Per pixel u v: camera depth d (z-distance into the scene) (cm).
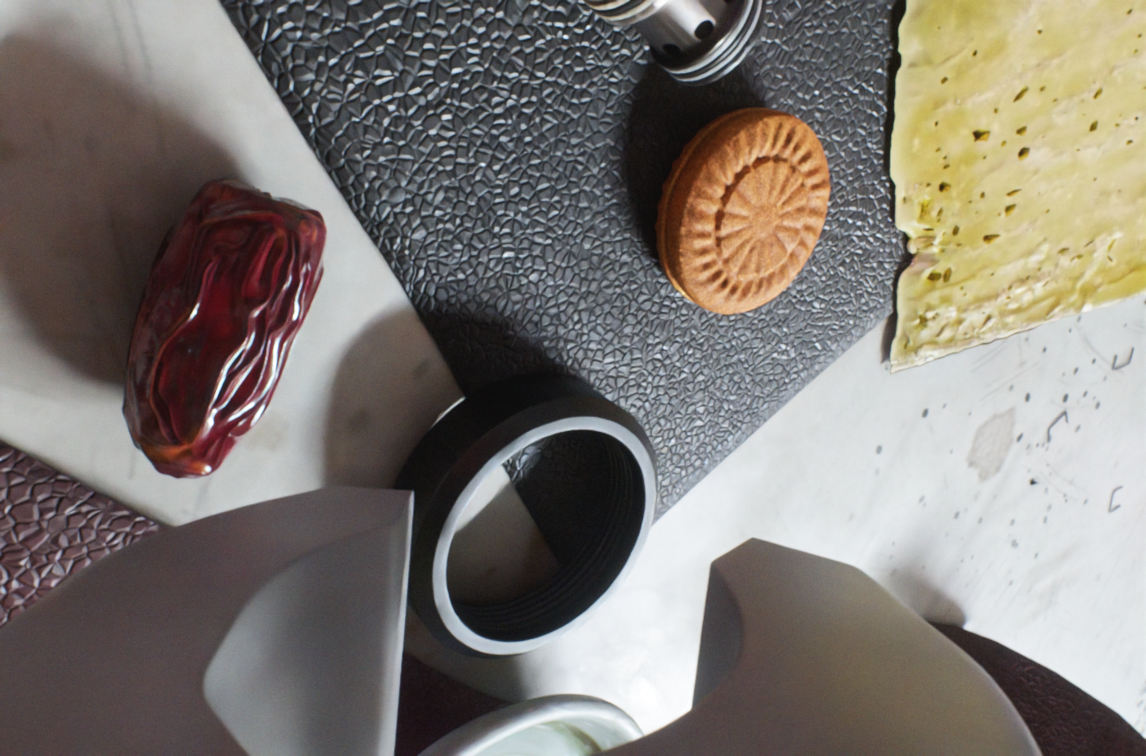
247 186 15.1
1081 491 38.9
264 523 11.0
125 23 14.5
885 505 31.3
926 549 33.8
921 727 7.8
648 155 20.7
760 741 7.3
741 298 22.1
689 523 26.0
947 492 33.2
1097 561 42.0
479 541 21.9
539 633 21.6
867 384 28.5
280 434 18.1
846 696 8.1
